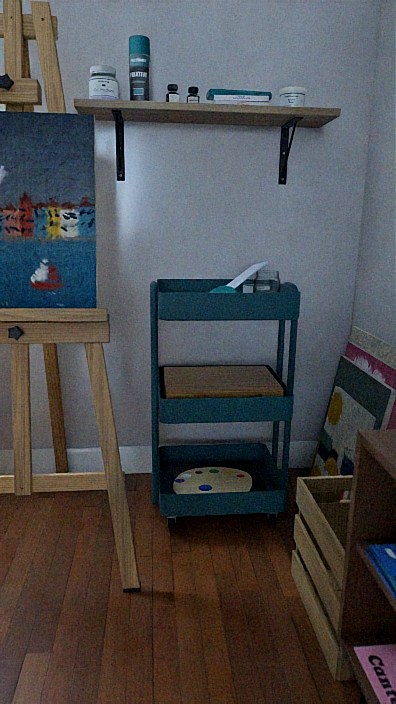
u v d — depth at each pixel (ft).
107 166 5.543
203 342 6.157
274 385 5.144
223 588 4.449
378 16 5.424
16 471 4.254
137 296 5.937
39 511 5.585
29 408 4.260
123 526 4.364
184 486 5.458
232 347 6.209
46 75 4.134
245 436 6.531
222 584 4.498
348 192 5.867
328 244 6.000
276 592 4.412
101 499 5.845
